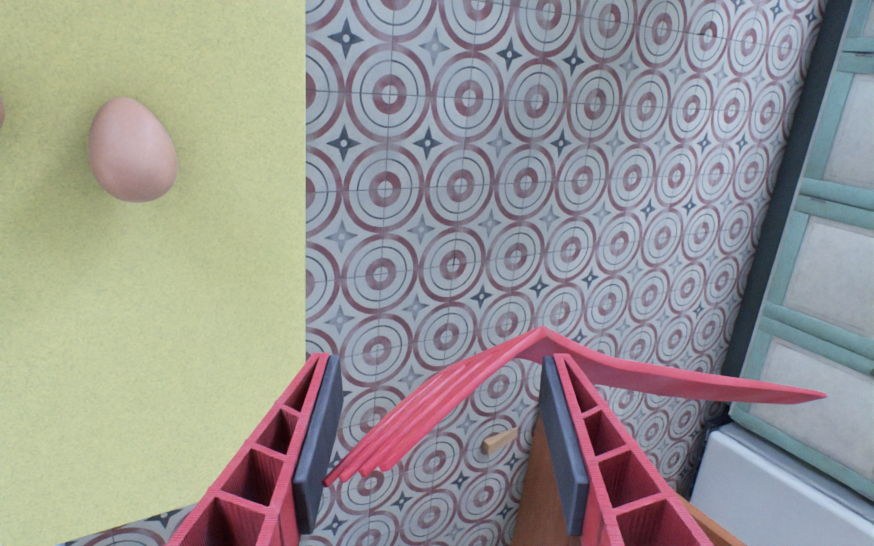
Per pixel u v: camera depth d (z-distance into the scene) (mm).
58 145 319
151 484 417
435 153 1330
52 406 364
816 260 1974
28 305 338
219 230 380
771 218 2149
